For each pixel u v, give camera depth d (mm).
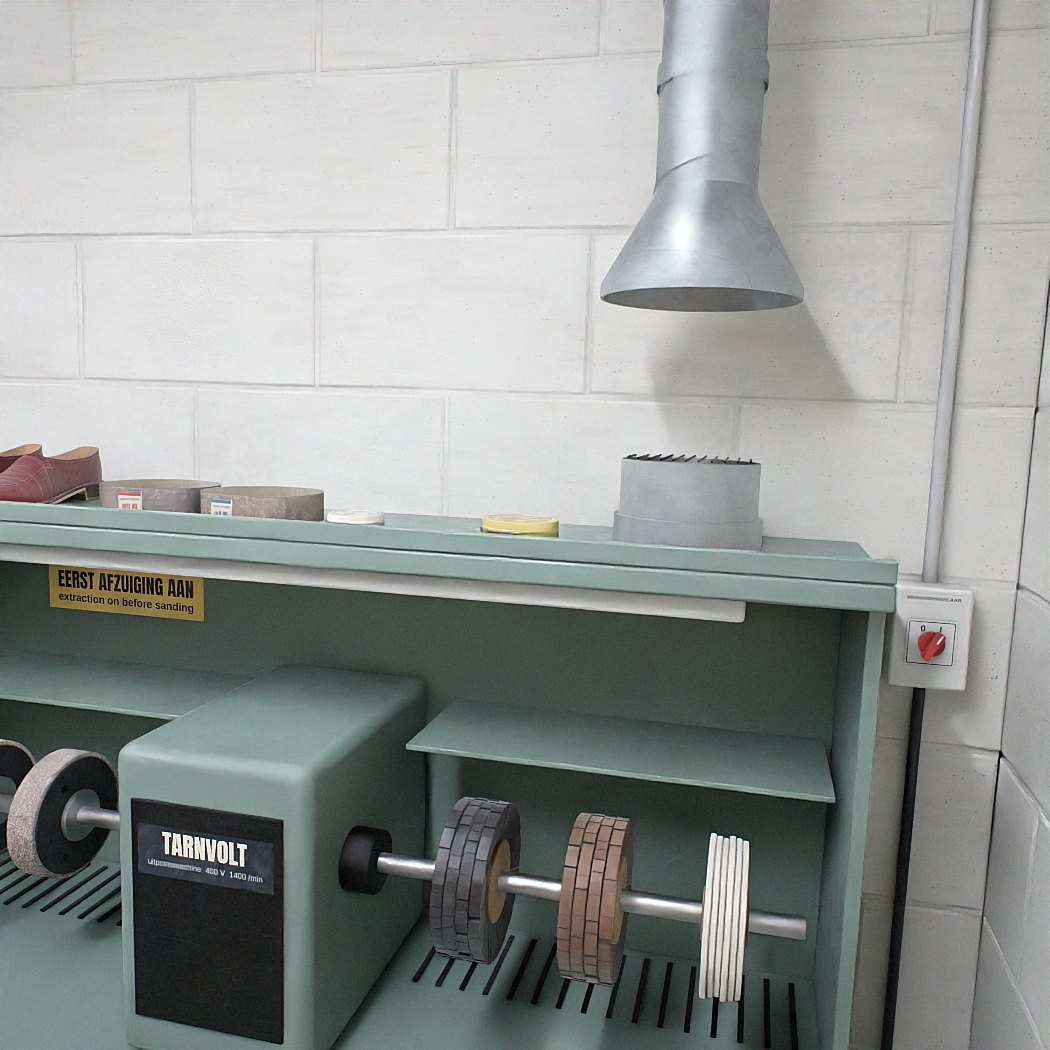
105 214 1529
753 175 1096
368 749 1212
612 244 1338
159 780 1094
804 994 1320
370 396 1454
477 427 1419
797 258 1280
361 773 1194
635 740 1276
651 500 1117
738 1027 1236
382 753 1261
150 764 1095
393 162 1402
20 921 1435
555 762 1186
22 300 1586
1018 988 1156
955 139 1216
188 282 1508
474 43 1351
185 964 1109
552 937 1442
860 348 1274
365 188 1417
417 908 1446
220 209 1479
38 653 1607
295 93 1426
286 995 1087
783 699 1314
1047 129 1190
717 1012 1266
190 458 1545
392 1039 1196
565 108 1332
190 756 1090
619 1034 1220
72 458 1515
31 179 1555
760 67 1072
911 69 1219
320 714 1243
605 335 1356
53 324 1578
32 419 1610
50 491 1376
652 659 1352
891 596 948
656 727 1333
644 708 1364
